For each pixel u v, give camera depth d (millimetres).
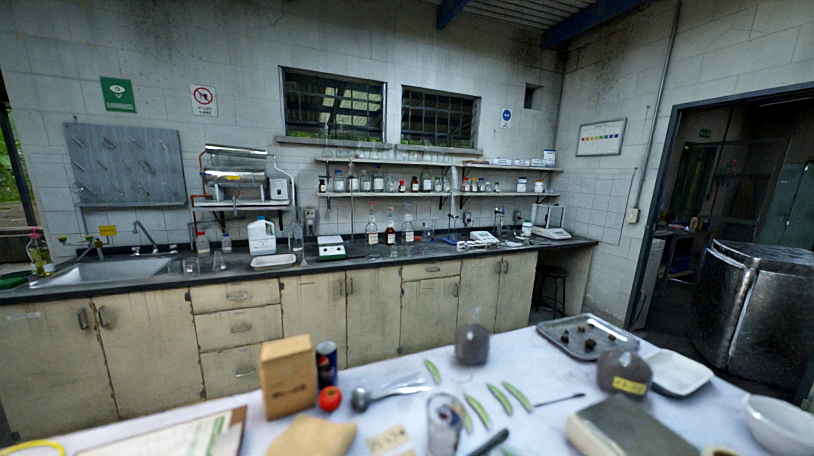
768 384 2016
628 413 609
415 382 773
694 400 751
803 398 1565
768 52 1622
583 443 581
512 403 723
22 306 1234
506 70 2613
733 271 2059
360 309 1856
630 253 2366
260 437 611
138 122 1733
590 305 2725
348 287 1791
